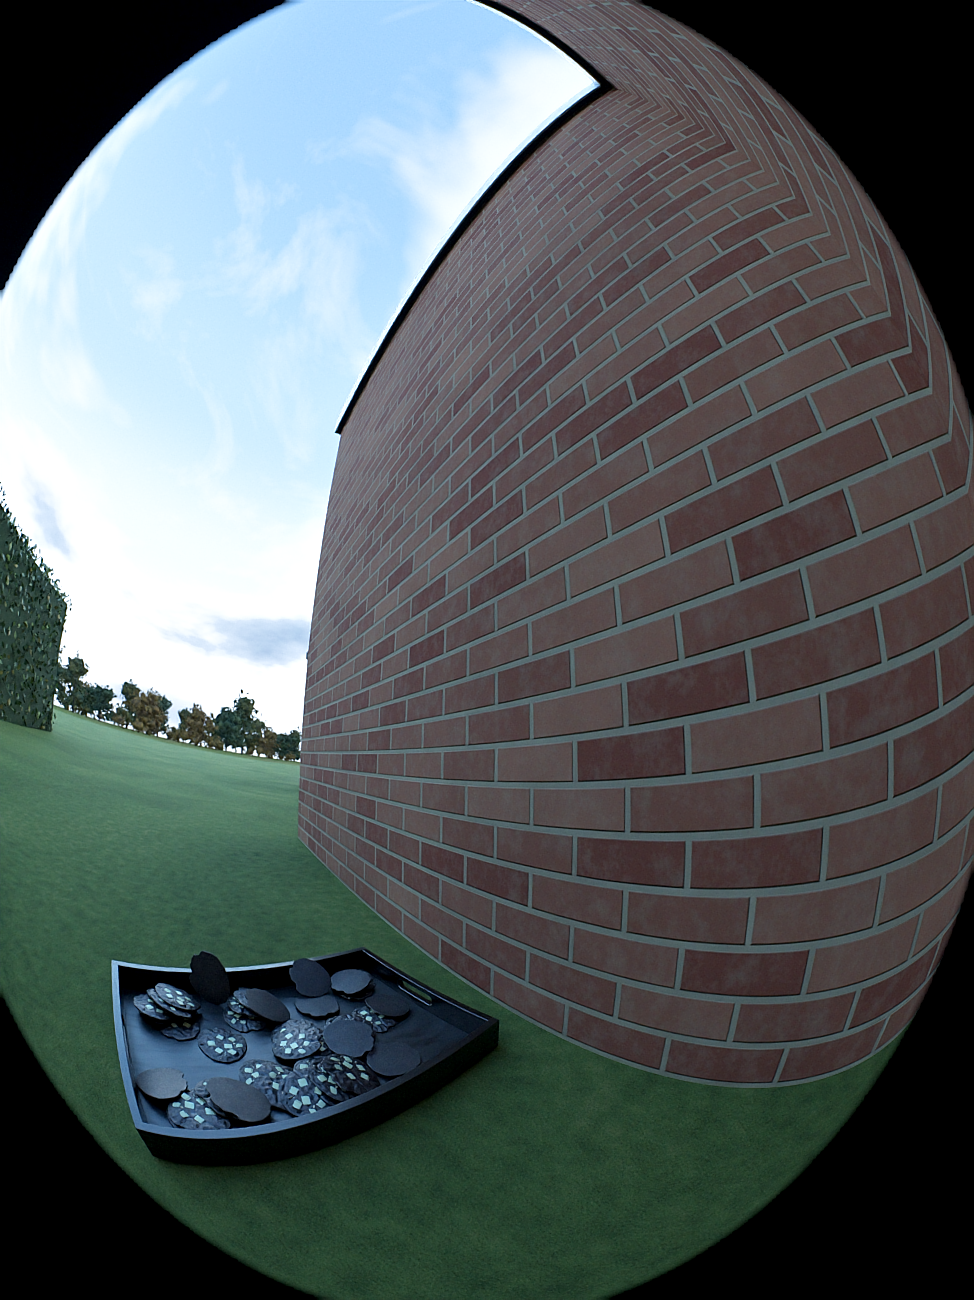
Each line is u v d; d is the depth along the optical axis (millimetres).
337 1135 235
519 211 1022
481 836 748
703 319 444
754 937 292
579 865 544
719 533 430
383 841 1109
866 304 146
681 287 478
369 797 1237
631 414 576
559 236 801
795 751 308
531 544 756
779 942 260
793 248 249
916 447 135
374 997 577
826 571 292
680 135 389
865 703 232
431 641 1031
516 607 768
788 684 329
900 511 183
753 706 366
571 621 643
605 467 617
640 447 556
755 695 366
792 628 331
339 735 1587
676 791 438
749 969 282
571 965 509
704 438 454
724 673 407
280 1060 346
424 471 1251
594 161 685
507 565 811
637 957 422
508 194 1132
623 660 545
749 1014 255
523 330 886
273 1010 447
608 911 482
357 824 1300
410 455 1389
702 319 446
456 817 826
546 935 564
